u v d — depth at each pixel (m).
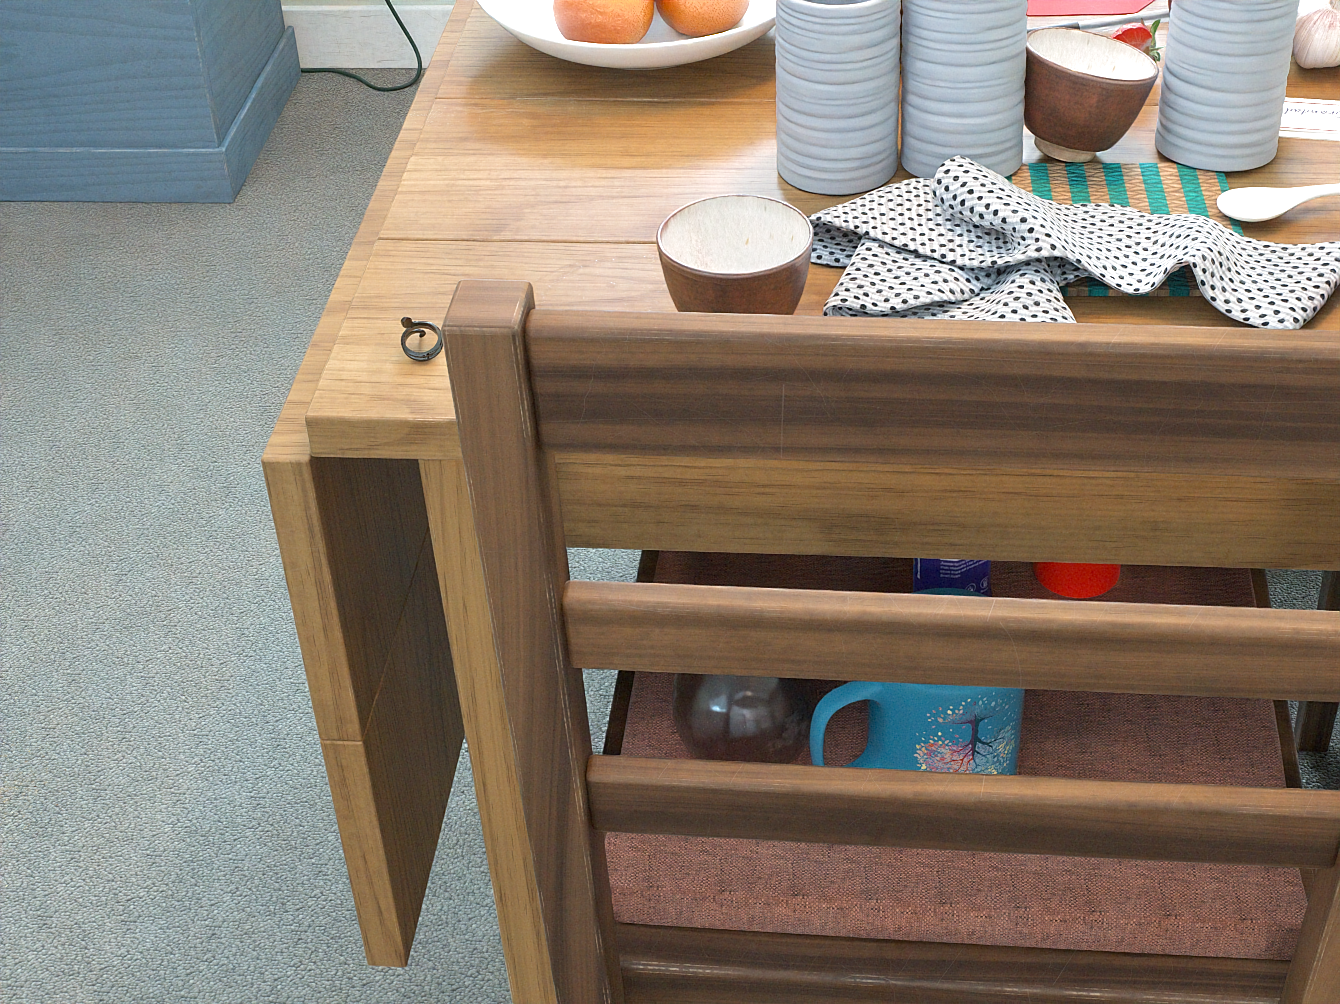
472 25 1.356
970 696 1.090
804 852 1.136
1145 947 1.100
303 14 2.949
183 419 2.312
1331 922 0.957
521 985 1.337
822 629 0.865
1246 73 1.120
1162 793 0.931
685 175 1.184
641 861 1.136
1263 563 1.071
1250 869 1.112
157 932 1.722
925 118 1.136
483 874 1.759
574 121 1.242
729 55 1.305
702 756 1.179
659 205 1.158
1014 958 1.109
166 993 1.670
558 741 0.923
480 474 0.809
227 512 2.173
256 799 1.840
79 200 2.714
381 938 1.258
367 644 1.155
